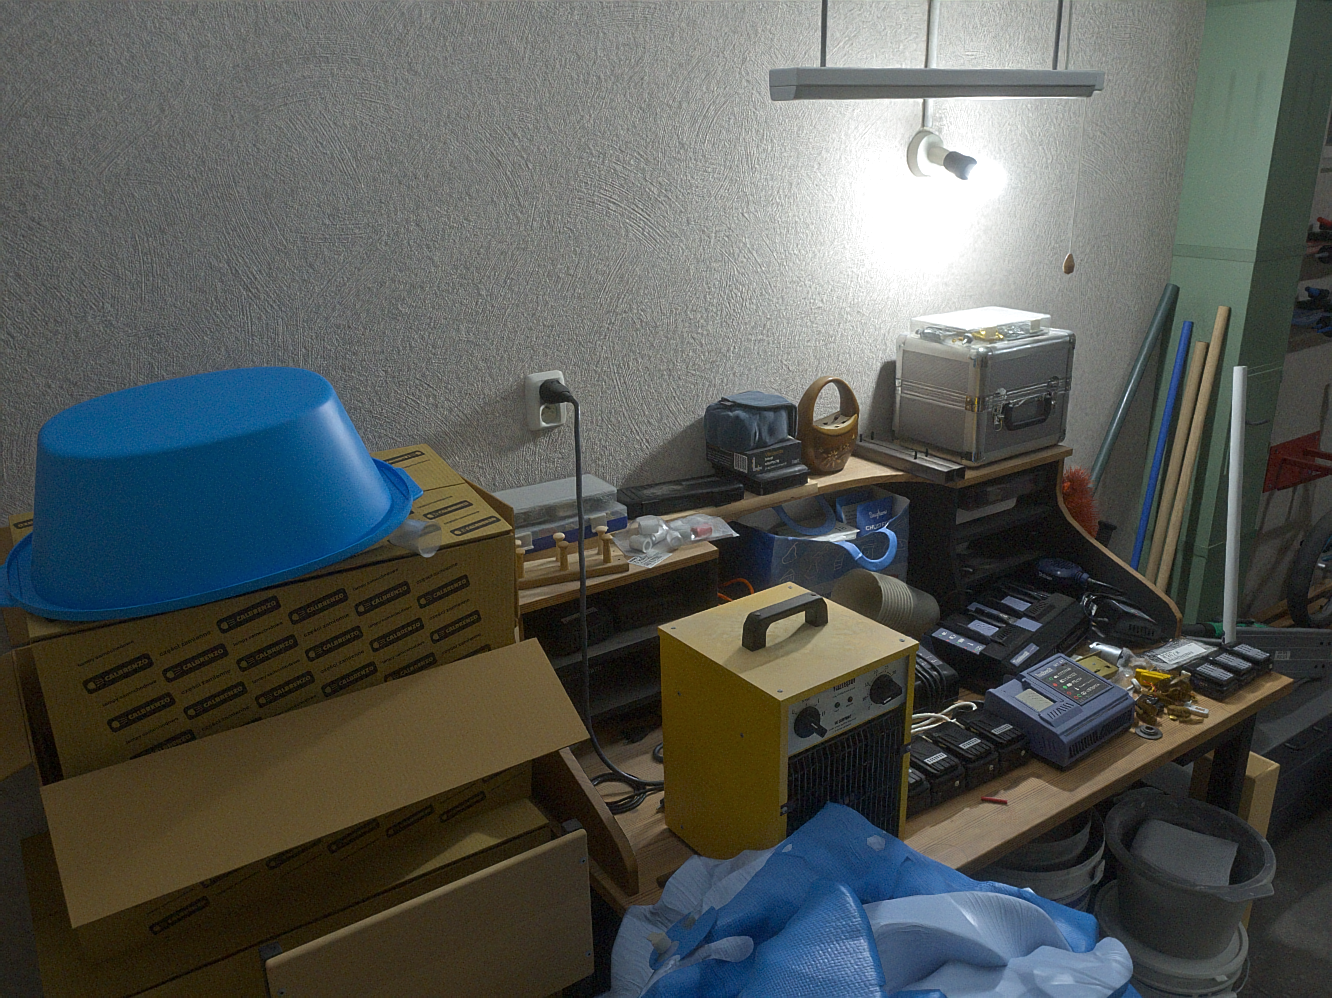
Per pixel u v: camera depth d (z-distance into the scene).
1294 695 2.727
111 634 1.190
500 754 1.357
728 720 1.428
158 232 1.466
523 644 1.480
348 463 1.291
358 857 1.497
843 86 1.402
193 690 1.272
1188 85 2.671
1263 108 2.565
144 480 1.149
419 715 1.362
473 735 1.364
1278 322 2.805
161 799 1.201
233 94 1.472
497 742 1.367
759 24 1.918
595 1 1.731
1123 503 3.025
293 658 1.327
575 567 1.723
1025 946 1.315
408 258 1.673
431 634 1.426
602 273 1.875
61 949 1.353
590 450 1.962
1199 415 2.795
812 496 2.262
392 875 1.473
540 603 1.653
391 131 1.605
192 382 1.324
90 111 1.384
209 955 1.337
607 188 1.835
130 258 1.456
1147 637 2.150
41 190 1.377
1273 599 3.736
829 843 1.368
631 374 1.967
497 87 1.679
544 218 1.784
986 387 2.138
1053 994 1.179
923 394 2.253
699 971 1.236
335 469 1.271
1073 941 1.352
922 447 2.289
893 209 2.223
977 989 1.208
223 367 1.562
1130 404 2.843
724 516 1.984
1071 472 2.628
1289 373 3.362
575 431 1.752
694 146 1.911
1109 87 2.504
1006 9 2.250
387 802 1.273
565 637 1.742
